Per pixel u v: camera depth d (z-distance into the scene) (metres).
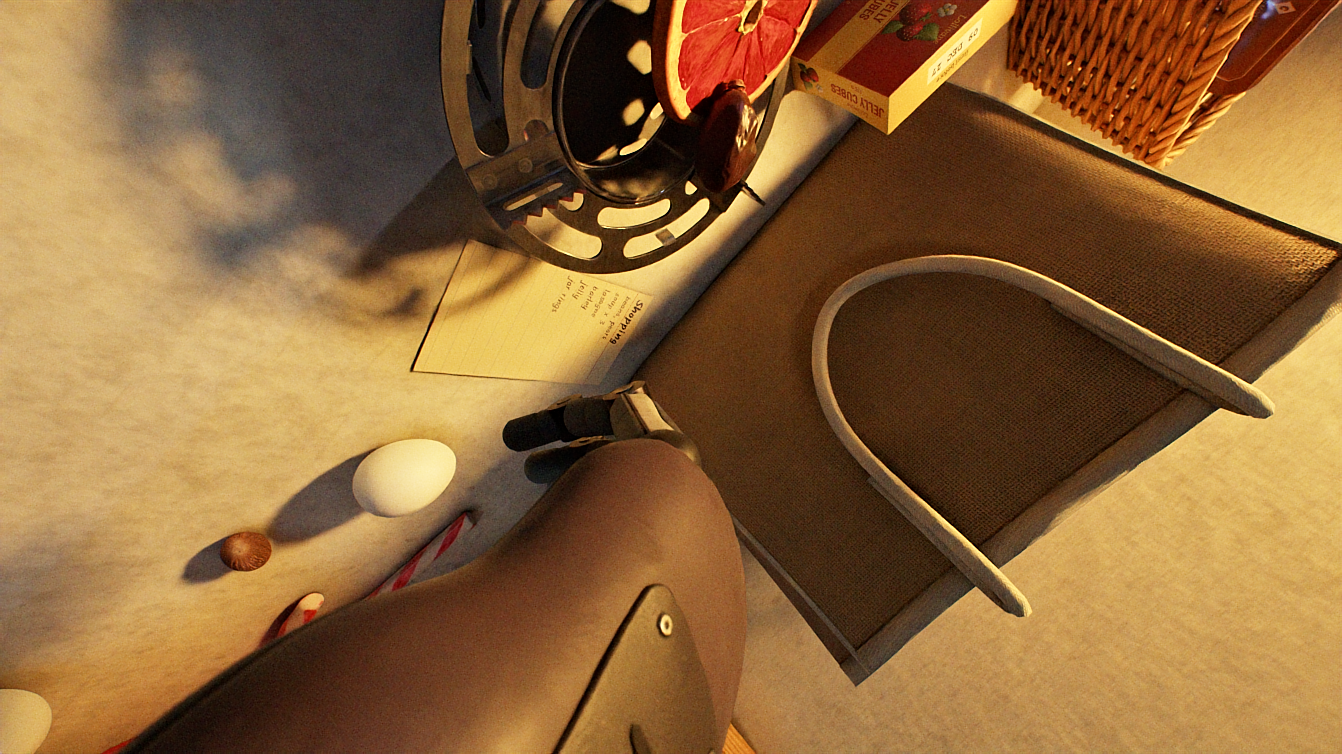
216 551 0.269
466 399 0.307
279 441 0.248
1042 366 0.258
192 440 0.222
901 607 0.269
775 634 0.511
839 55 0.265
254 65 0.156
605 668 0.053
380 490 0.264
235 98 0.158
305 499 0.282
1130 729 0.376
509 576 0.057
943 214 0.298
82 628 0.251
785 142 0.326
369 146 0.189
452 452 0.303
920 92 0.254
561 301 0.298
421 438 0.306
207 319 0.194
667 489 0.082
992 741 0.411
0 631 0.227
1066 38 0.354
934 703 0.436
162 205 0.165
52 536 0.213
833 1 0.274
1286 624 0.354
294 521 0.288
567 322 0.313
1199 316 0.230
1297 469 0.371
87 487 0.208
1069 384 0.251
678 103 0.170
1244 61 0.315
